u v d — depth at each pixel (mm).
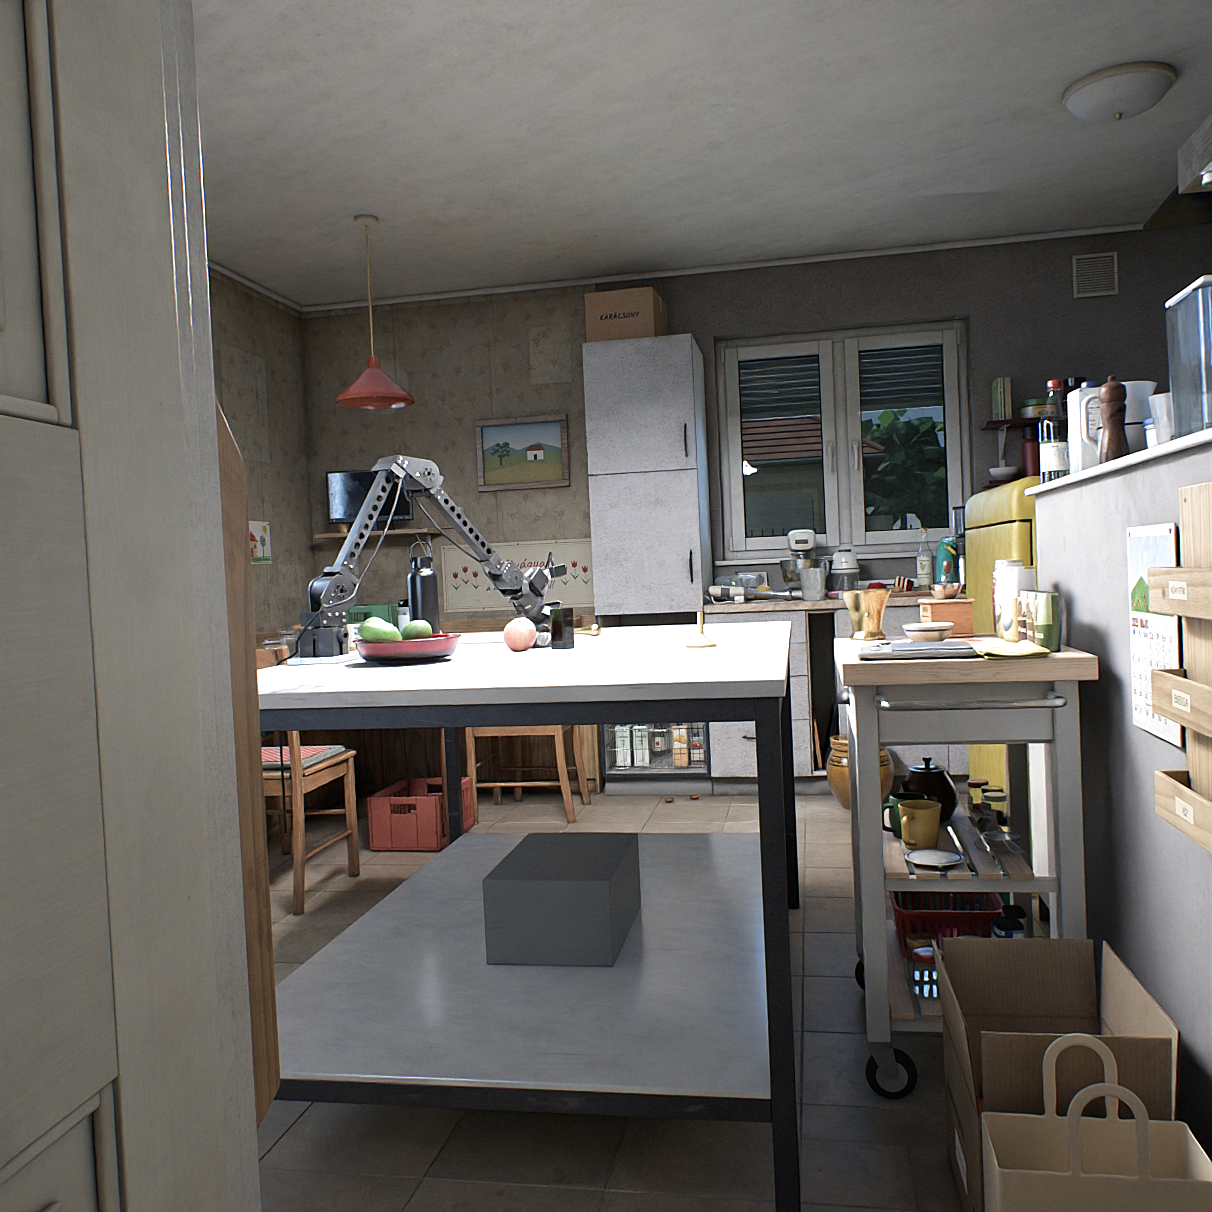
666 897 2734
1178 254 5004
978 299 5178
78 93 610
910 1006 2121
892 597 4764
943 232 5017
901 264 5238
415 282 5447
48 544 569
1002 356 5167
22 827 541
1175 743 1629
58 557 577
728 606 4863
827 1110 2086
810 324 5331
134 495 647
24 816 543
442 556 5735
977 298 5179
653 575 4952
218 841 802
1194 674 1520
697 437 4969
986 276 5167
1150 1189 1317
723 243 5030
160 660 668
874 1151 1934
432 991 2182
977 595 3839
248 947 967
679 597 4934
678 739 5033
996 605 2468
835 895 3423
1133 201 4695
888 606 4770
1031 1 2948
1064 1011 1857
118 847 618
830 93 3469
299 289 5477
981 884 2063
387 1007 2111
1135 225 5007
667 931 2477
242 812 966
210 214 4322
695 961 2280
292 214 4366
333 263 5060
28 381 576
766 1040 1887
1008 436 5176
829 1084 2189
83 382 603
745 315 5389
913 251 5205
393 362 5747
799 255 5284
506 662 2234
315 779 3613
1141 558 1759
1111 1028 1780
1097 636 2097
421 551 5759
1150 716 1745
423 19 2894
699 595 4916
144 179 672
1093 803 2180
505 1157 1970
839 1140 1976
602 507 4985
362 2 2795
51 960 558
